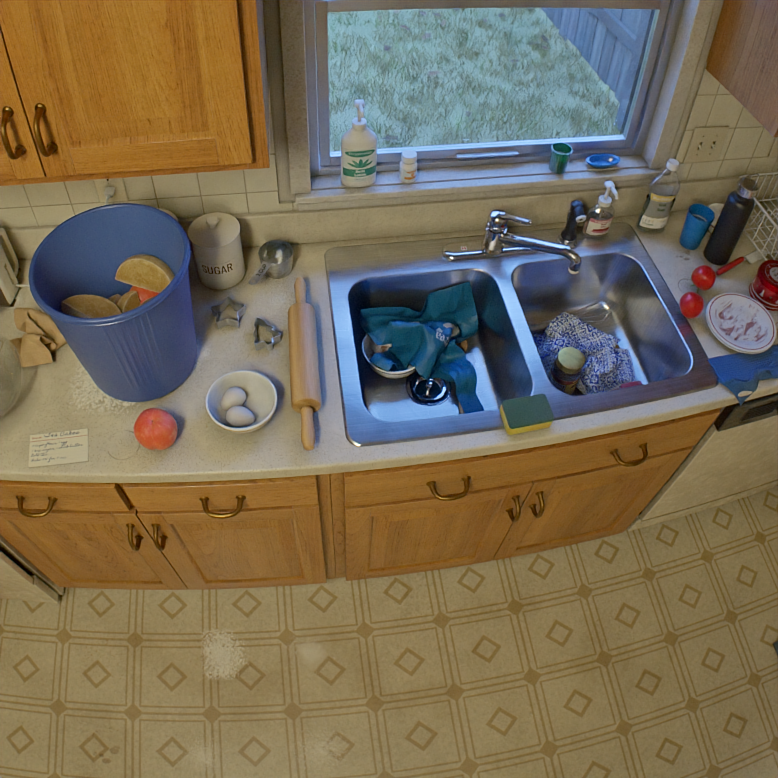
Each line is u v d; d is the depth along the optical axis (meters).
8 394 1.234
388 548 1.487
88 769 1.220
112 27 0.904
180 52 0.946
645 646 1.513
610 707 1.377
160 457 1.146
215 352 1.354
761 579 1.623
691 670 1.428
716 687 1.370
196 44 0.946
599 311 1.677
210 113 1.015
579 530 1.616
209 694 1.442
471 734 1.354
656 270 1.536
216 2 0.901
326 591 1.715
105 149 1.031
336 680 1.493
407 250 1.604
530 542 1.617
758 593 1.587
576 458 1.282
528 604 1.662
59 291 1.210
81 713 1.351
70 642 1.521
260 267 1.481
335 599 1.695
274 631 1.609
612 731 1.318
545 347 1.573
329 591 1.716
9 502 1.180
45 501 1.180
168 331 1.148
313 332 1.344
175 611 1.639
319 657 1.548
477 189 1.572
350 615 1.655
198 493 1.185
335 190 1.549
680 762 1.208
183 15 0.913
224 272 1.463
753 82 1.268
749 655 1.429
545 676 1.476
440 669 1.515
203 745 1.319
